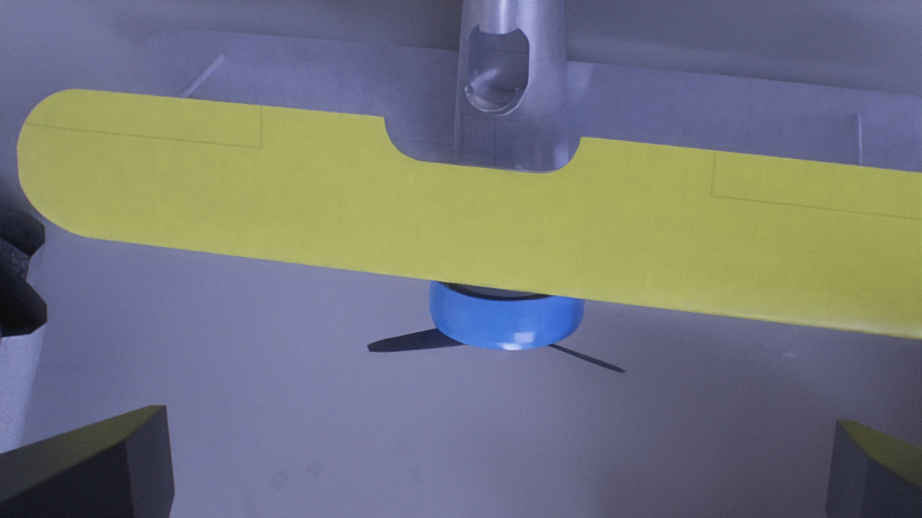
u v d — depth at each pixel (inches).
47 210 8.62
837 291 7.59
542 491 10.88
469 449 10.83
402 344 8.65
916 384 9.57
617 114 8.53
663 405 10.17
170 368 11.13
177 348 11.00
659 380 10.06
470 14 7.94
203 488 11.77
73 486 5.13
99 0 9.51
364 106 8.89
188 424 11.41
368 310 10.35
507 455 10.77
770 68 8.63
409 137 8.89
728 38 8.59
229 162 8.20
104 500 5.40
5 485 4.84
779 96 8.28
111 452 5.43
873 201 7.40
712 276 7.73
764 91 8.30
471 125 8.12
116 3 9.49
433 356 10.43
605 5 8.67
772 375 9.81
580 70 8.52
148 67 9.17
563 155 8.37
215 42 9.01
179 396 11.27
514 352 10.24
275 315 10.59
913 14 8.22
